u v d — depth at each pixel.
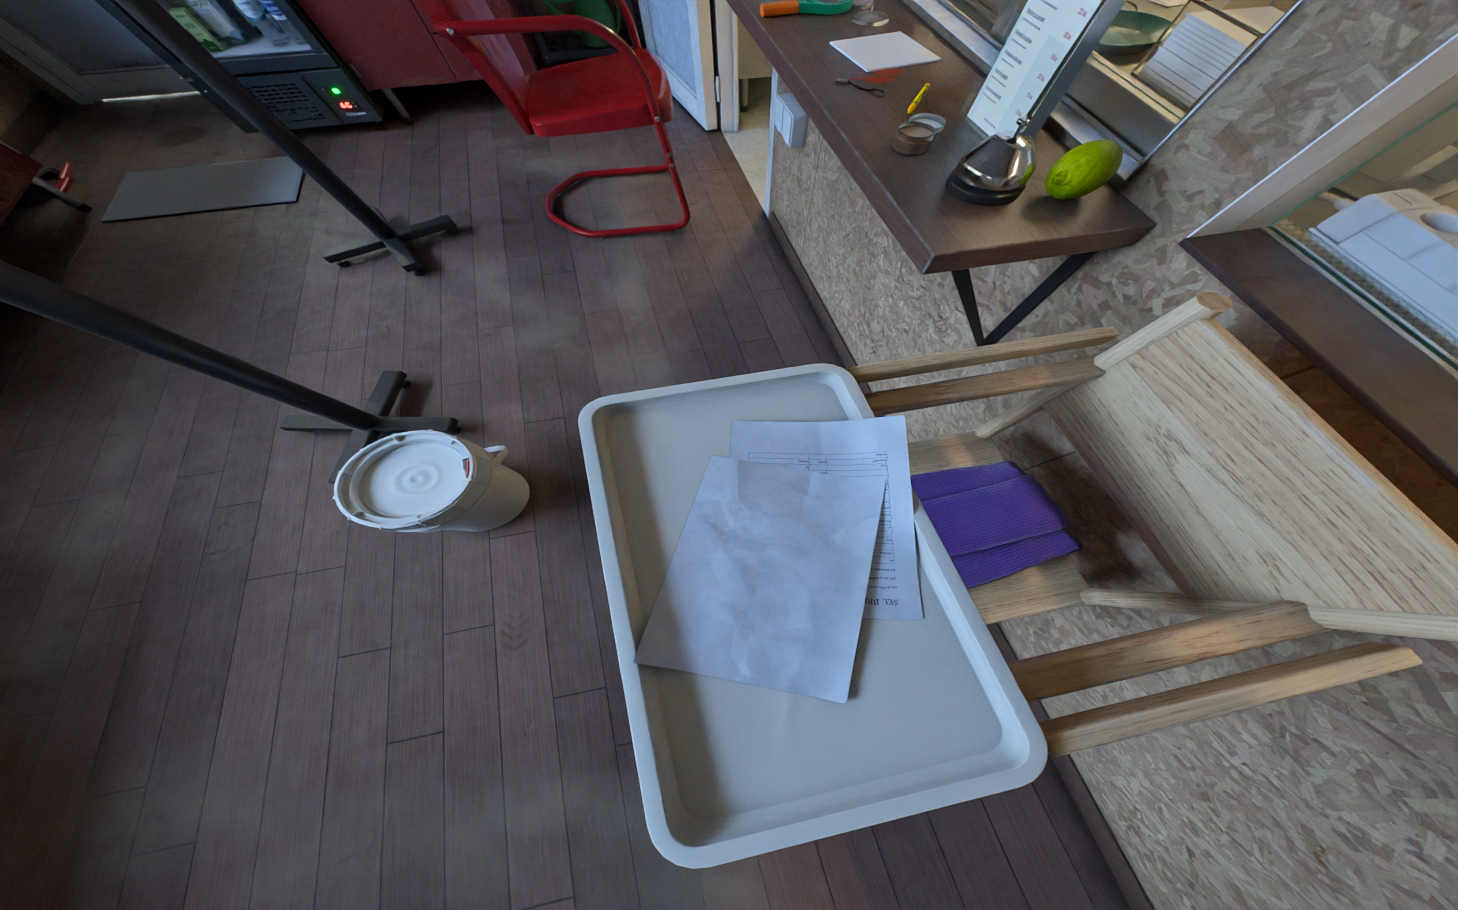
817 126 0.522
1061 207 0.416
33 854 0.778
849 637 0.266
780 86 1.128
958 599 0.267
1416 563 0.238
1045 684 0.269
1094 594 0.467
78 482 1.102
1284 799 0.455
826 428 0.332
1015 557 0.482
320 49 1.526
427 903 0.751
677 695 0.254
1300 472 0.274
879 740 0.244
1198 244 0.382
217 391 1.229
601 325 1.348
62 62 1.774
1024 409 0.481
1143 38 0.570
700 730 0.246
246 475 1.113
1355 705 0.374
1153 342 0.333
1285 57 0.302
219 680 0.903
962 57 0.552
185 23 1.452
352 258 1.478
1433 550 0.231
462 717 0.876
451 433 1.157
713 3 1.439
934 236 0.396
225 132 1.818
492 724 0.871
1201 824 0.565
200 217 1.570
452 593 0.984
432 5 0.898
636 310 1.377
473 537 1.043
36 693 0.891
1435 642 0.318
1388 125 0.298
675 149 1.778
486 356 1.291
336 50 1.561
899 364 0.355
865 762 0.240
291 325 1.341
